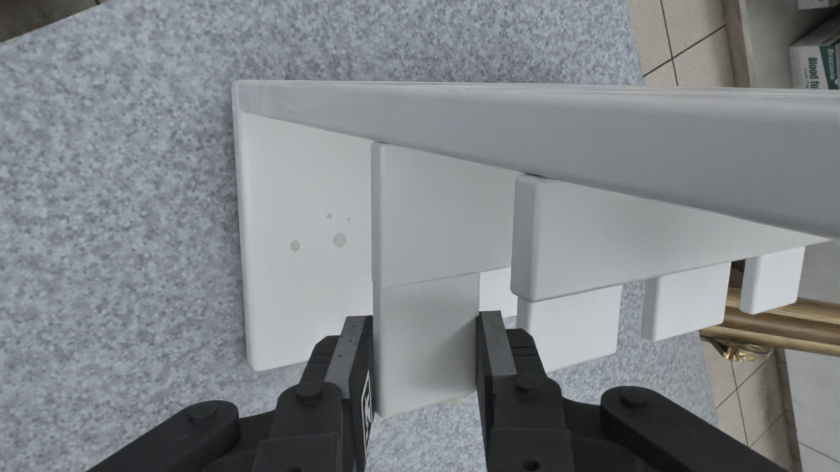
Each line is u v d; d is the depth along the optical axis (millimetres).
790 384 2095
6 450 230
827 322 1450
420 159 137
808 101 62
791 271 223
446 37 285
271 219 249
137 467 99
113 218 231
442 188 141
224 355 264
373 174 136
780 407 2333
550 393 115
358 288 276
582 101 80
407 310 143
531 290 92
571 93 83
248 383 272
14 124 210
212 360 262
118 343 242
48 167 217
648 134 71
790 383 2092
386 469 321
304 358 270
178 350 254
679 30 1636
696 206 67
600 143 77
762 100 63
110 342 240
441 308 148
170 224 242
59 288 227
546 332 167
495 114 95
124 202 232
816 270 1767
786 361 2054
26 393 229
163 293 246
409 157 135
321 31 255
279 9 245
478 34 293
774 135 58
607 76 339
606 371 392
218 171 247
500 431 96
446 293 148
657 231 103
